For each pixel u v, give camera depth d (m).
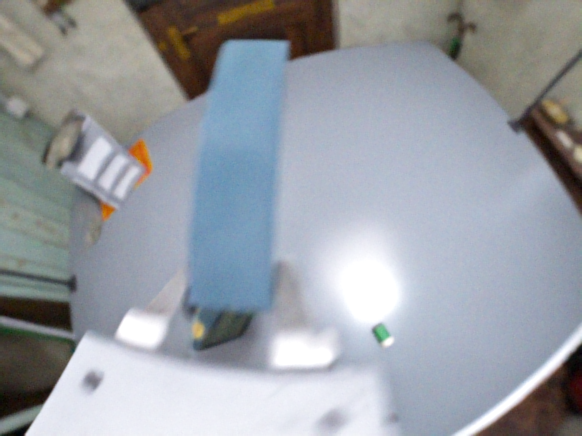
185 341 0.081
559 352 0.277
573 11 0.343
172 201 0.597
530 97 0.722
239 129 0.092
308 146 0.588
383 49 0.728
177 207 0.587
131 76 0.755
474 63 0.988
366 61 0.701
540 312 0.328
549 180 0.435
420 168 0.523
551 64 0.527
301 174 0.562
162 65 0.796
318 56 0.741
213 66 1.006
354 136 0.580
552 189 0.424
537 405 0.675
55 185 0.697
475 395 0.305
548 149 0.591
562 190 0.414
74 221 0.669
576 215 0.376
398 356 0.387
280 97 0.095
